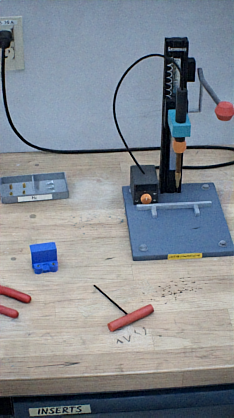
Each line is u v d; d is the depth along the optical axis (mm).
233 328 1265
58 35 1552
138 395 1289
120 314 1292
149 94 1647
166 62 1387
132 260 1404
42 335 1251
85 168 1644
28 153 1691
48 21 1533
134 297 1326
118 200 1552
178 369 1194
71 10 1524
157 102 1659
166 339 1246
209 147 1706
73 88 1624
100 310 1299
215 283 1355
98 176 1620
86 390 1203
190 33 1573
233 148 1701
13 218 1503
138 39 1572
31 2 1506
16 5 1507
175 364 1202
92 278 1364
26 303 1311
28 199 1541
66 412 1293
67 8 1520
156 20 1551
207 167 1642
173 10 1541
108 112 1664
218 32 1576
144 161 1667
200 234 1446
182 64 1395
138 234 1445
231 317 1286
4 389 1188
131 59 1597
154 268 1387
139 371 1190
